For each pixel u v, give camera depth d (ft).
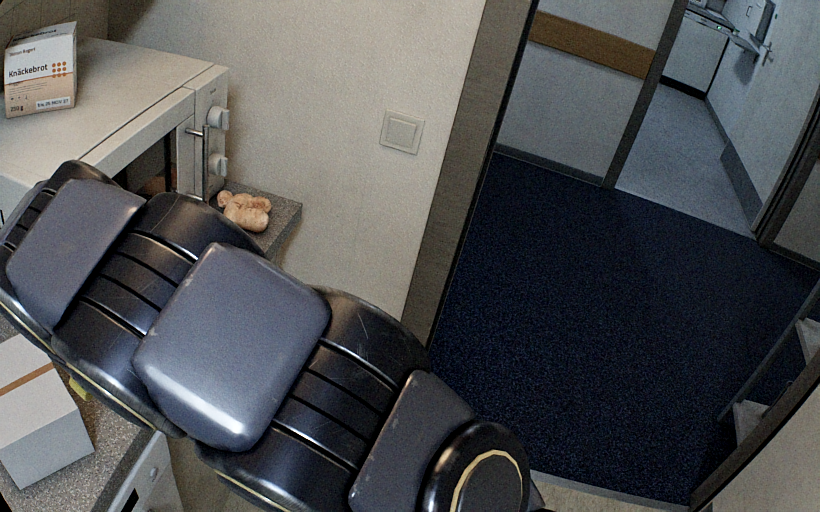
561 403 6.858
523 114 10.925
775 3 12.975
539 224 9.798
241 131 4.151
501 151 11.433
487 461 0.604
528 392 6.897
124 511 2.305
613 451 6.415
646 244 10.078
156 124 2.681
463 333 7.453
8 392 1.882
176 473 3.241
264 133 4.117
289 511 0.496
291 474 0.480
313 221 4.466
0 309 0.540
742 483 4.774
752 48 14.208
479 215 9.616
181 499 3.426
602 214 10.532
